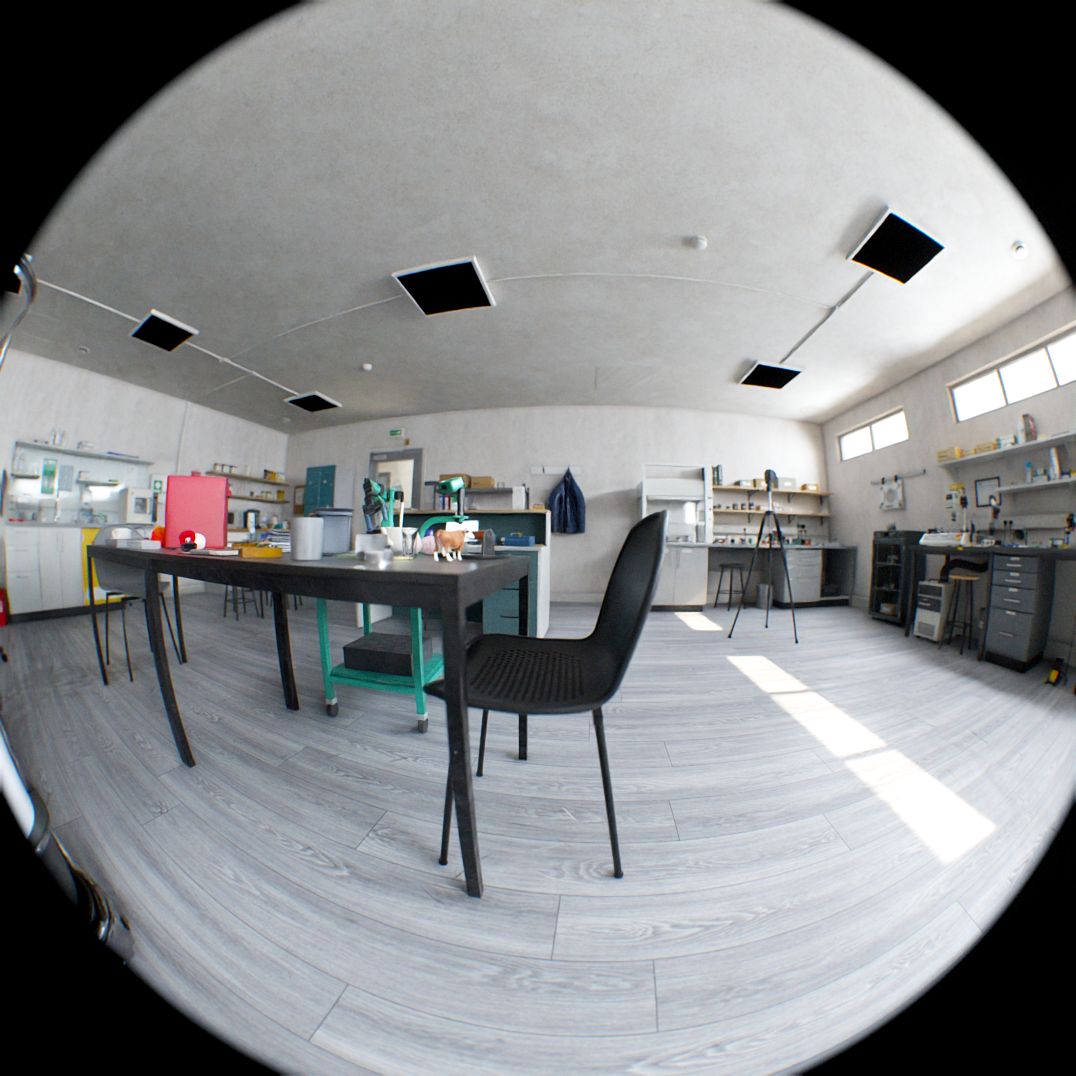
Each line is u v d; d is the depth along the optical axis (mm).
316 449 5320
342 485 4887
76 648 942
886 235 869
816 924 293
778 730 1214
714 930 390
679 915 458
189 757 692
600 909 511
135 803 377
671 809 857
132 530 1351
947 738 678
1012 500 1105
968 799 331
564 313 2594
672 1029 157
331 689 1337
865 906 263
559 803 928
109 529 1151
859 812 588
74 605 1359
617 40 331
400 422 5105
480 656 948
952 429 1793
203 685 1285
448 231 1614
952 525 1904
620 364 3473
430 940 399
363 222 1403
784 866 515
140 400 2354
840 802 669
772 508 4231
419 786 967
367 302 2247
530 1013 234
